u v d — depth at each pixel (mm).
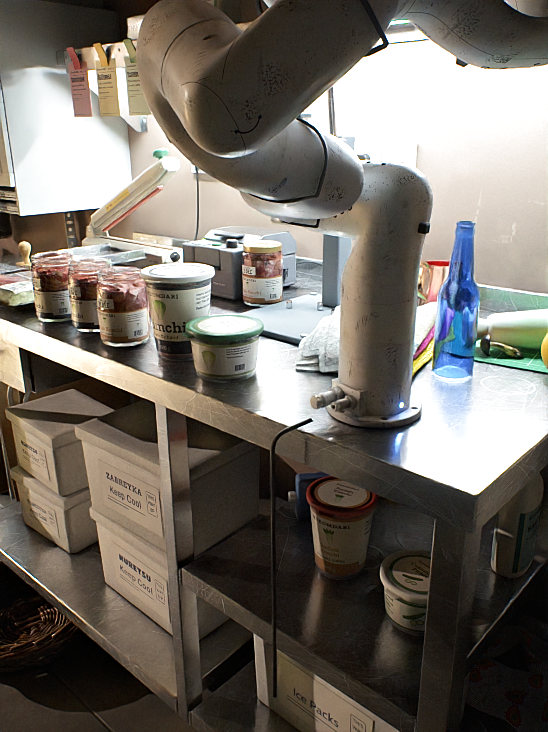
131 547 1413
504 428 808
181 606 1143
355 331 794
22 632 1673
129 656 1346
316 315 1261
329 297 1313
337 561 1057
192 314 1025
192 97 485
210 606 1380
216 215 1840
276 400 897
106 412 1674
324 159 653
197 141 512
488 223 1316
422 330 1052
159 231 2030
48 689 1518
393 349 791
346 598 1034
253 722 1194
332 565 1064
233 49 470
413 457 738
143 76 585
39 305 1263
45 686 1526
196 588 1092
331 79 510
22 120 1759
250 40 468
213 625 1404
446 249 1393
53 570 1611
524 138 1227
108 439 1348
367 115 1437
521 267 1294
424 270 1297
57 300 1254
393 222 728
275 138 611
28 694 1505
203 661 1331
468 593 738
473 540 711
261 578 1081
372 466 741
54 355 1186
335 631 966
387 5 485
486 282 1351
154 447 1315
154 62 538
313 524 1066
